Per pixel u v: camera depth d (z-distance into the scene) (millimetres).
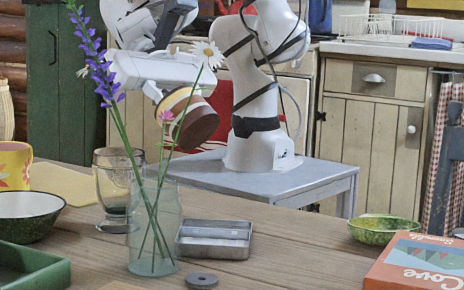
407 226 1280
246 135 1940
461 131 1679
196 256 1159
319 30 3644
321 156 3394
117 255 1158
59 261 1015
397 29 3706
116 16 1440
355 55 3222
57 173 1597
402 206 3241
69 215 1340
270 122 1941
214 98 3478
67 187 1500
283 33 1862
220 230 1232
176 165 1996
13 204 1273
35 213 1270
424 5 3622
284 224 1338
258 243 1235
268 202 1741
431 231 1715
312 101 3368
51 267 996
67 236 1233
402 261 1049
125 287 1028
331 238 1274
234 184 1834
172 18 1371
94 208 1385
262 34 1877
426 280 985
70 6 929
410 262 1047
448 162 1697
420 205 3216
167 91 1337
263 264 1145
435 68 3103
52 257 1035
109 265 1117
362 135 3278
